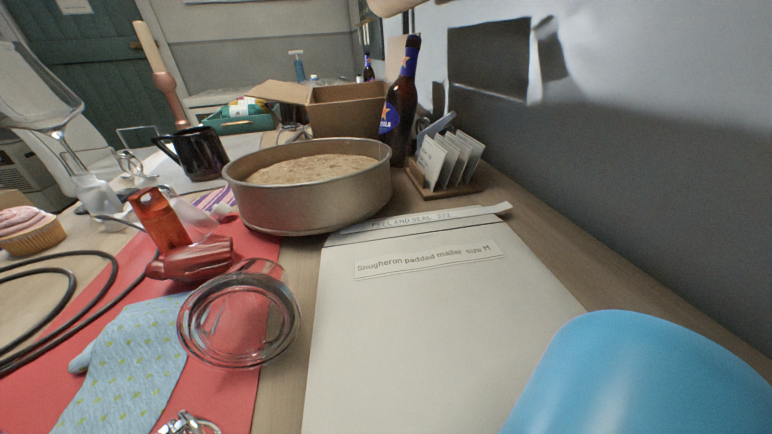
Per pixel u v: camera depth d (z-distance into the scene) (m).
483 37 0.508
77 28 2.121
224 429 0.182
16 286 0.317
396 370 0.188
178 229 0.300
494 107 0.512
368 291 0.251
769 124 0.191
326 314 0.234
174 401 0.199
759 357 0.202
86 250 0.361
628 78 0.276
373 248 0.307
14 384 0.217
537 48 0.385
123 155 0.538
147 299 0.285
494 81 0.498
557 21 0.346
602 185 0.324
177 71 2.352
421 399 0.172
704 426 0.078
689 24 0.224
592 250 0.310
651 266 0.285
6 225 0.350
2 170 2.156
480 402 0.169
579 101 0.335
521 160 0.461
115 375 0.214
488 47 0.498
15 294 0.306
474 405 0.167
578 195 0.360
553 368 0.110
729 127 0.211
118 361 0.220
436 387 0.177
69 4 2.048
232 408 0.192
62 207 2.427
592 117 0.321
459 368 0.187
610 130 0.303
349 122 0.536
